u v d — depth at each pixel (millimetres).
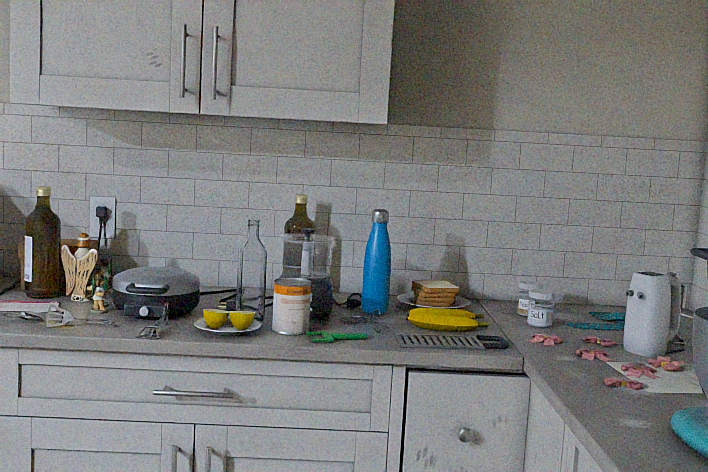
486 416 1931
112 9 2064
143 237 2452
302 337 1957
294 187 2445
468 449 1940
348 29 2085
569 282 2501
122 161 2423
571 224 2480
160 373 1908
